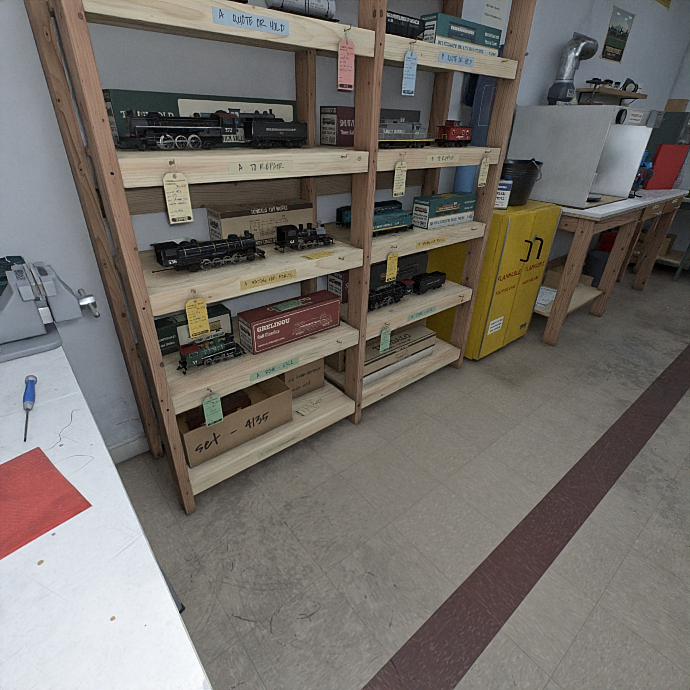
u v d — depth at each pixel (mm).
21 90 1092
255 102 1364
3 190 1148
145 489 1590
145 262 1334
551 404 2154
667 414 2107
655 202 2824
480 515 1529
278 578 1298
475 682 1071
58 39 1099
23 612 358
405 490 1623
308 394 1936
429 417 2029
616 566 1366
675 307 3388
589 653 1138
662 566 1371
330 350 1644
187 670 324
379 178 1999
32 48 1074
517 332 2694
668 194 3049
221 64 1375
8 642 338
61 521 437
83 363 1471
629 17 2953
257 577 1299
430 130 2097
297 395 1909
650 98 3765
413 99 1968
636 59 3283
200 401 1334
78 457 521
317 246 1538
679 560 1392
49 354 738
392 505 1557
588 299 2941
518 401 2169
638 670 1105
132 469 1677
